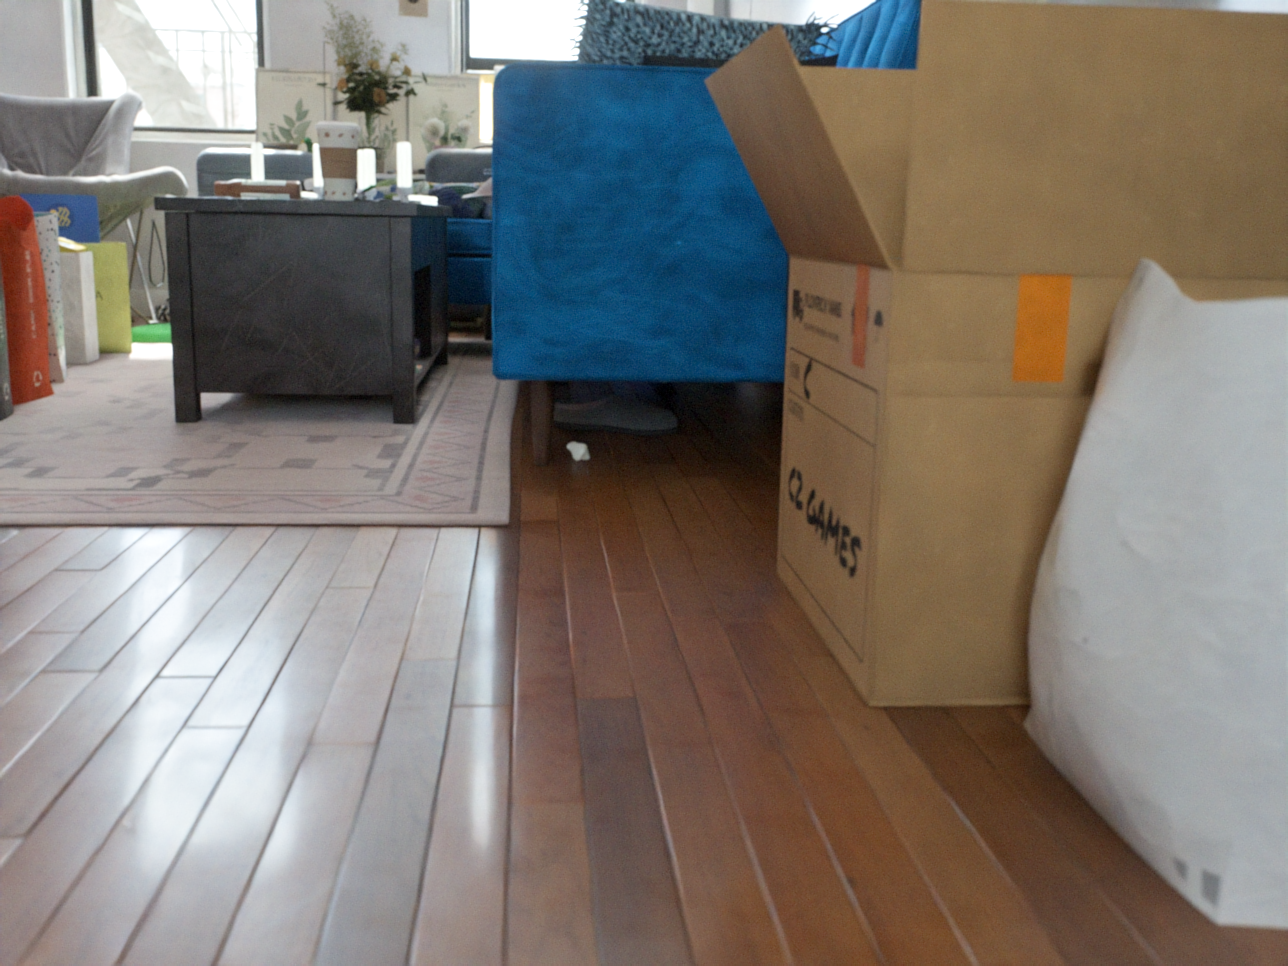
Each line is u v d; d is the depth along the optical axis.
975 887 0.879
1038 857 0.923
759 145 1.396
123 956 0.778
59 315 3.232
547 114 2.060
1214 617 0.830
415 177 5.084
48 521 1.815
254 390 2.675
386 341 2.679
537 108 2.057
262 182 2.889
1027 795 1.024
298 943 0.794
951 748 1.113
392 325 2.666
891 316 1.130
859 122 1.557
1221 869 0.846
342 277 2.645
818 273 1.414
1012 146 1.099
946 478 1.164
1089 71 1.089
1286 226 1.139
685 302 2.140
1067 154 1.105
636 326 2.140
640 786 1.025
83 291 3.613
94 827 0.937
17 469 2.159
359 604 1.484
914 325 1.133
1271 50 1.098
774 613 1.485
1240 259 1.143
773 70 1.163
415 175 5.083
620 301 2.129
